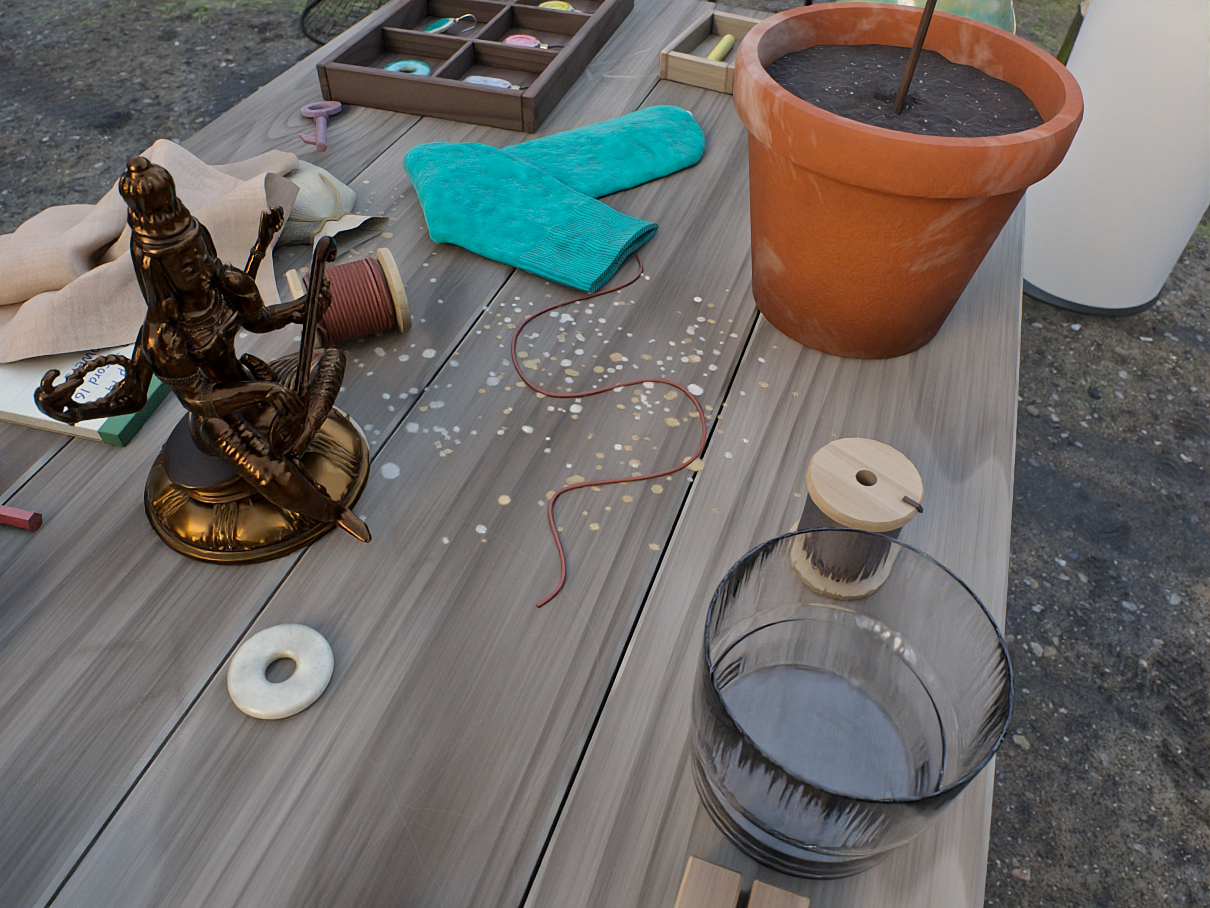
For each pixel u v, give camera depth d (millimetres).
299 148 565
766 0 2818
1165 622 1214
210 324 300
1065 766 1067
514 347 430
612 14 686
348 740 292
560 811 286
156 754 290
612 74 651
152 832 269
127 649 313
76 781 279
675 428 396
